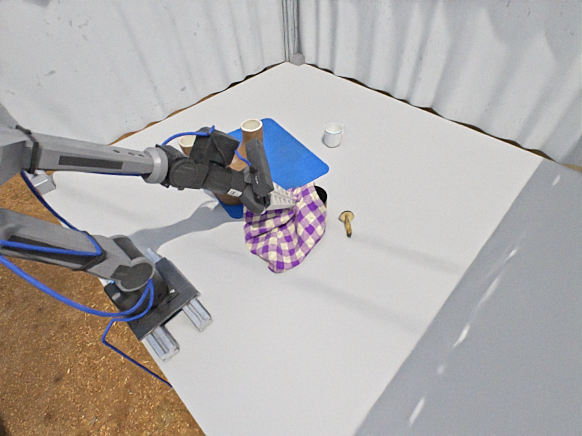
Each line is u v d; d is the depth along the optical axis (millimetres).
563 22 730
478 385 529
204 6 1003
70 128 916
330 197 826
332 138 930
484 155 918
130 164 423
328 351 572
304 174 882
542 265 675
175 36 989
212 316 622
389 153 937
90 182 893
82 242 428
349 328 599
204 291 659
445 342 577
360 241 731
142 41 933
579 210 772
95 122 948
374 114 1077
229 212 797
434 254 701
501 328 590
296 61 1329
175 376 553
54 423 1149
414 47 1002
